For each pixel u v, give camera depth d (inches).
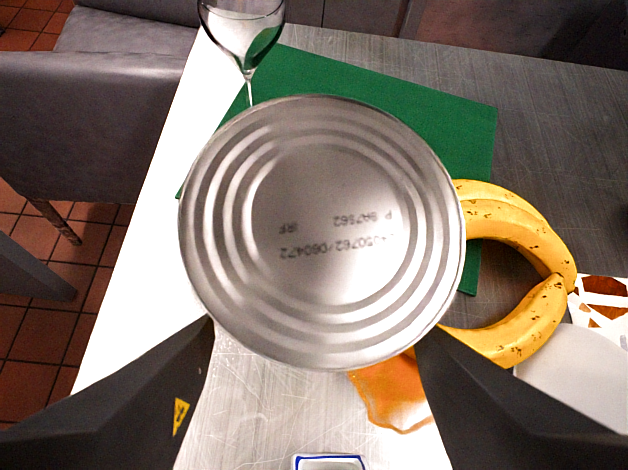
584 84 19.94
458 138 16.99
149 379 3.30
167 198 14.34
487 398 3.15
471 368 3.53
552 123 18.29
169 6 42.68
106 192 38.79
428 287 3.92
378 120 4.38
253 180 3.97
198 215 3.78
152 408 3.37
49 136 31.58
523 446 2.73
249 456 10.71
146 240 13.47
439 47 20.20
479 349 11.35
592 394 10.44
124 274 12.82
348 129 4.30
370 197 4.08
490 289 13.85
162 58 28.17
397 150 4.30
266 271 3.72
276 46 18.73
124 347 11.74
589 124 18.52
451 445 3.82
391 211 4.07
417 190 4.22
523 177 16.51
